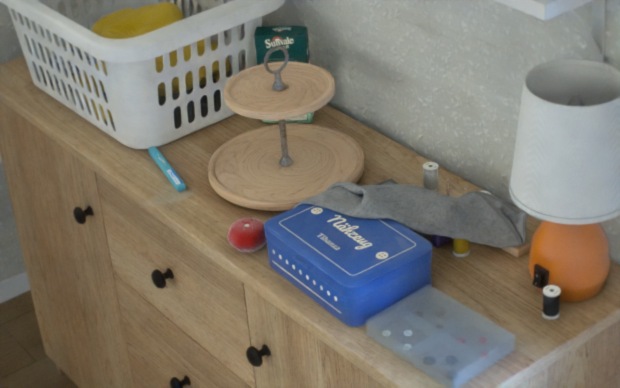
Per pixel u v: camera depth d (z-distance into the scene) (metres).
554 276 1.830
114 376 2.681
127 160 2.292
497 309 1.855
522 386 1.770
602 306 1.841
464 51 2.069
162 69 2.332
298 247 1.892
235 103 2.089
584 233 1.809
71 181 2.456
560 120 1.682
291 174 2.172
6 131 2.656
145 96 2.245
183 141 2.334
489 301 1.873
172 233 2.166
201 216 2.120
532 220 2.041
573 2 1.555
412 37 2.164
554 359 1.775
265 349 2.036
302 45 2.275
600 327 1.819
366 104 2.348
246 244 2.004
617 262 1.920
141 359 2.512
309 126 2.299
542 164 1.723
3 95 2.555
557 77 1.800
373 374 1.775
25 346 3.168
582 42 1.844
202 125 2.359
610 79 1.771
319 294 1.881
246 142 2.274
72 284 2.674
